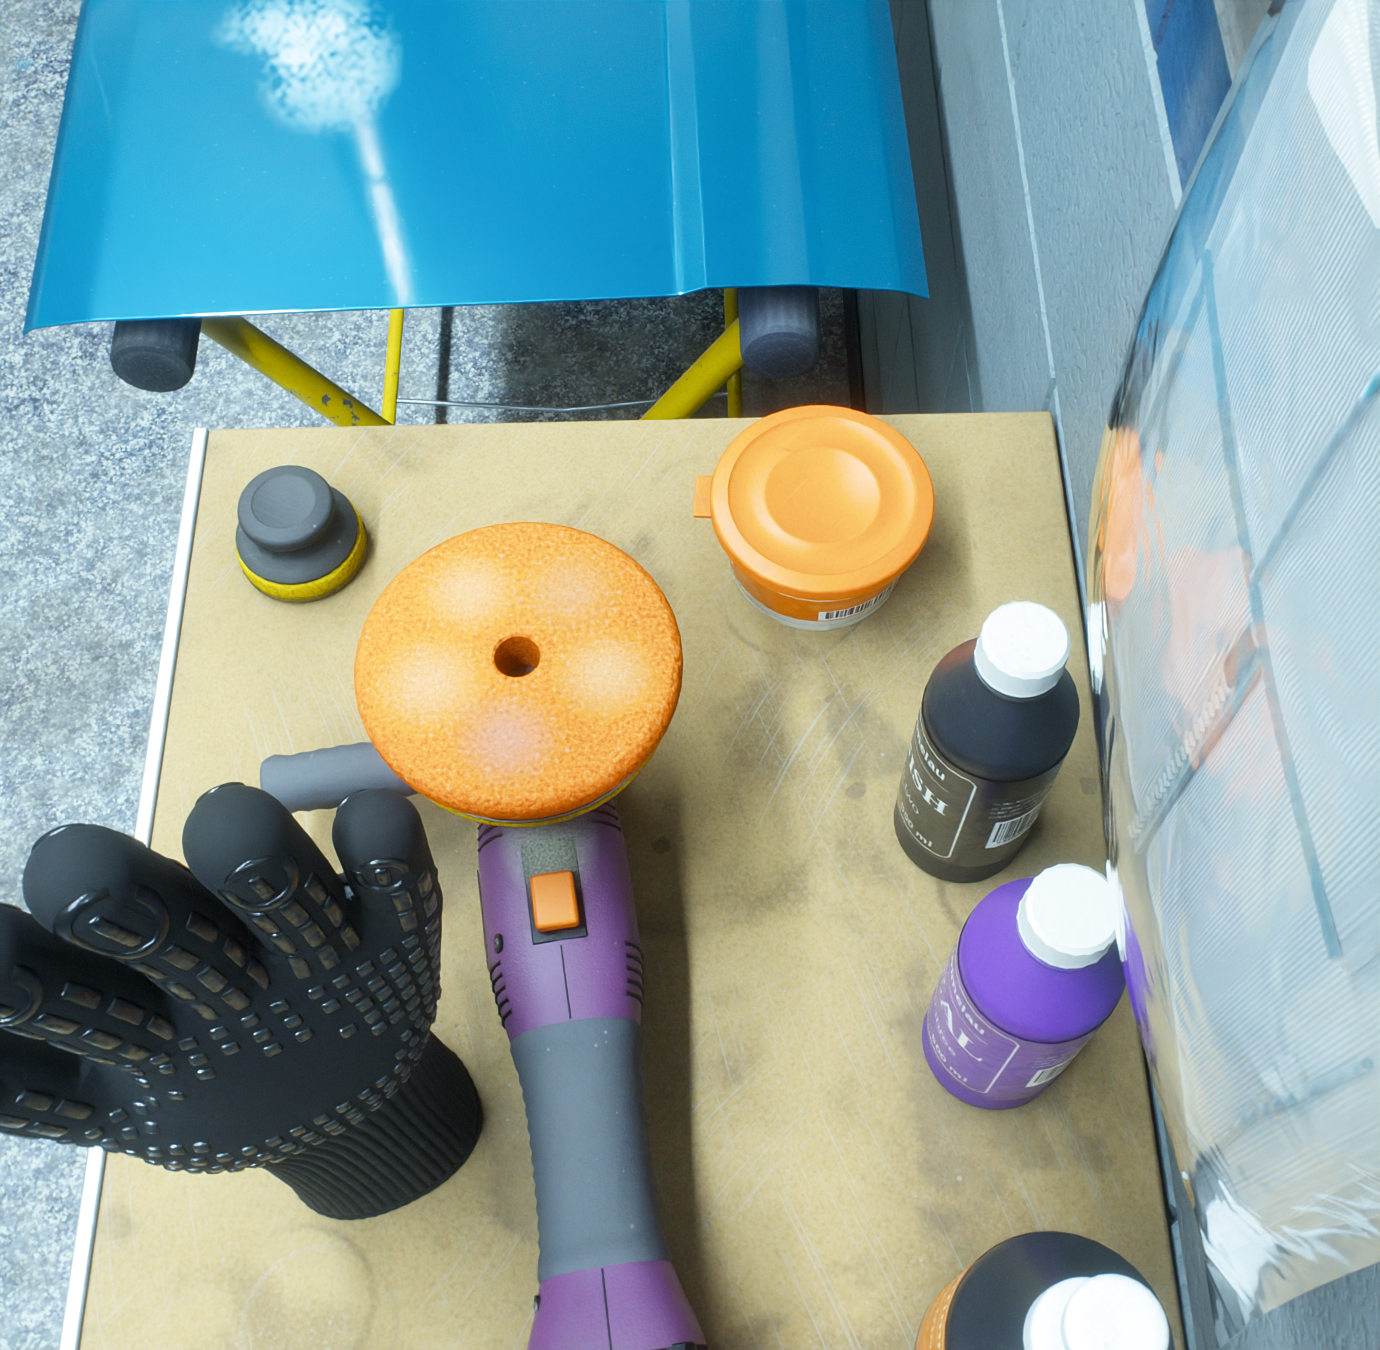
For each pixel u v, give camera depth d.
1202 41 0.619
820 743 0.789
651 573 0.833
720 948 0.744
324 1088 0.531
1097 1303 0.489
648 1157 0.652
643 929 0.748
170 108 1.066
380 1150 0.613
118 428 1.953
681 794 0.778
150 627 1.830
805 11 1.093
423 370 1.985
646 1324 0.598
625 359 1.987
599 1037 0.656
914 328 1.430
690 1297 0.677
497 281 0.996
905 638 0.814
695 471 0.861
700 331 2.004
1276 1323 0.567
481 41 1.088
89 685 1.798
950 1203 0.692
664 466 0.863
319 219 1.021
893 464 0.792
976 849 0.711
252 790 0.427
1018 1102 0.695
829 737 0.790
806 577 0.763
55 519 1.896
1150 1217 0.688
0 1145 1.575
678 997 0.734
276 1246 0.688
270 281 0.999
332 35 1.093
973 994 0.599
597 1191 0.629
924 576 0.830
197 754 0.792
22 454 1.938
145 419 1.958
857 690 0.802
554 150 1.043
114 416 1.961
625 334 2.004
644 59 1.078
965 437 0.868
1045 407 0.913
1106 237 0.766
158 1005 0.466
